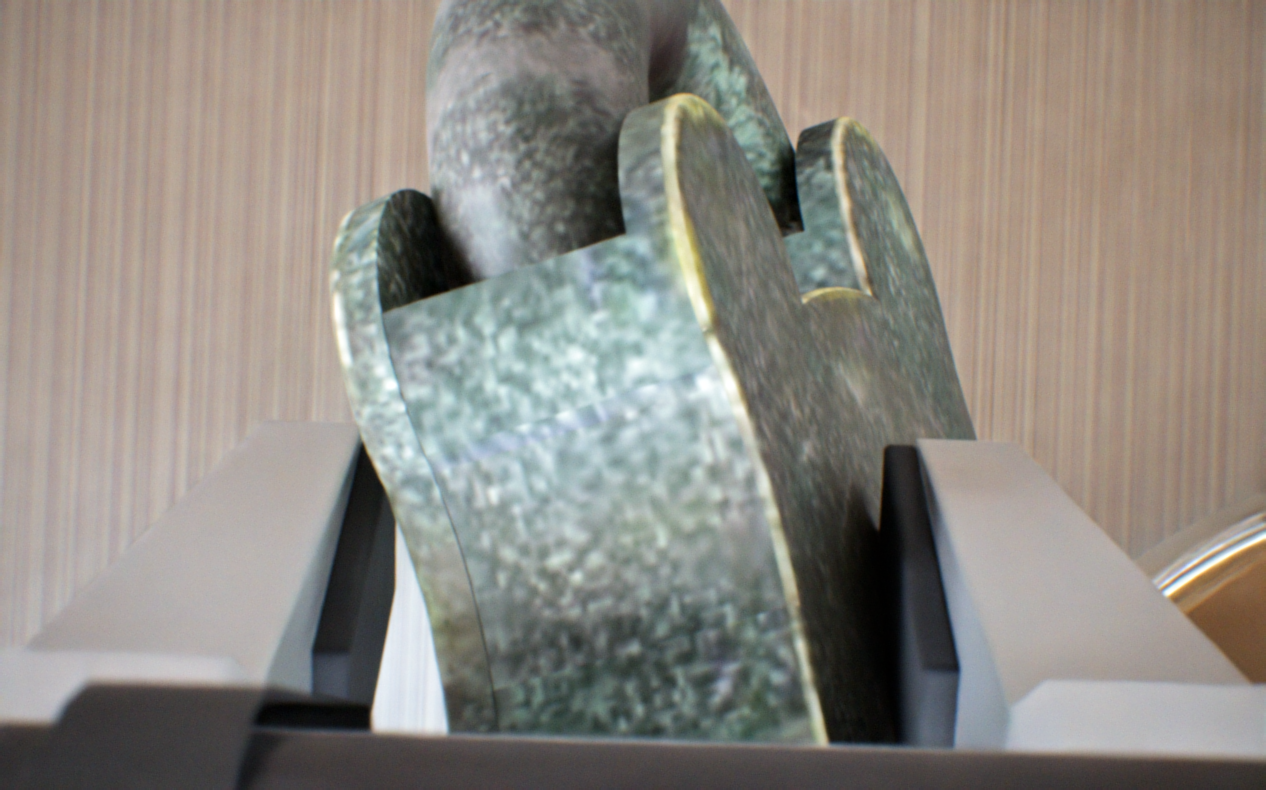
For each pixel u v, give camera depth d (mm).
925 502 191
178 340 302
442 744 86
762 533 180
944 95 306
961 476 190
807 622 179
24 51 302
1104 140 307
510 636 184
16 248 302
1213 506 306
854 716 182
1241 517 292
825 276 222
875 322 219
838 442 198
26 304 302
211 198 303
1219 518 299
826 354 202
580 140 189
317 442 194
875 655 191
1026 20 307
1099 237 306
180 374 302
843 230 222
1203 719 135
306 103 303
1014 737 137
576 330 181
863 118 306
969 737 164
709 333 179
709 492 181
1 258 302
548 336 181
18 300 302
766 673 178
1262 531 289
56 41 303
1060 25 307
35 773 79
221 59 303
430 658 303
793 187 229
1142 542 306
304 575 166
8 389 302
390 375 184
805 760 85
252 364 303
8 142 302
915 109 306
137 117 303
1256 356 307
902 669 181
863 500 200
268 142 303
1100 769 85
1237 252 307
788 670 178
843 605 187
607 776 83
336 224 303
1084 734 134
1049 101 307
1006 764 85
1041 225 306
